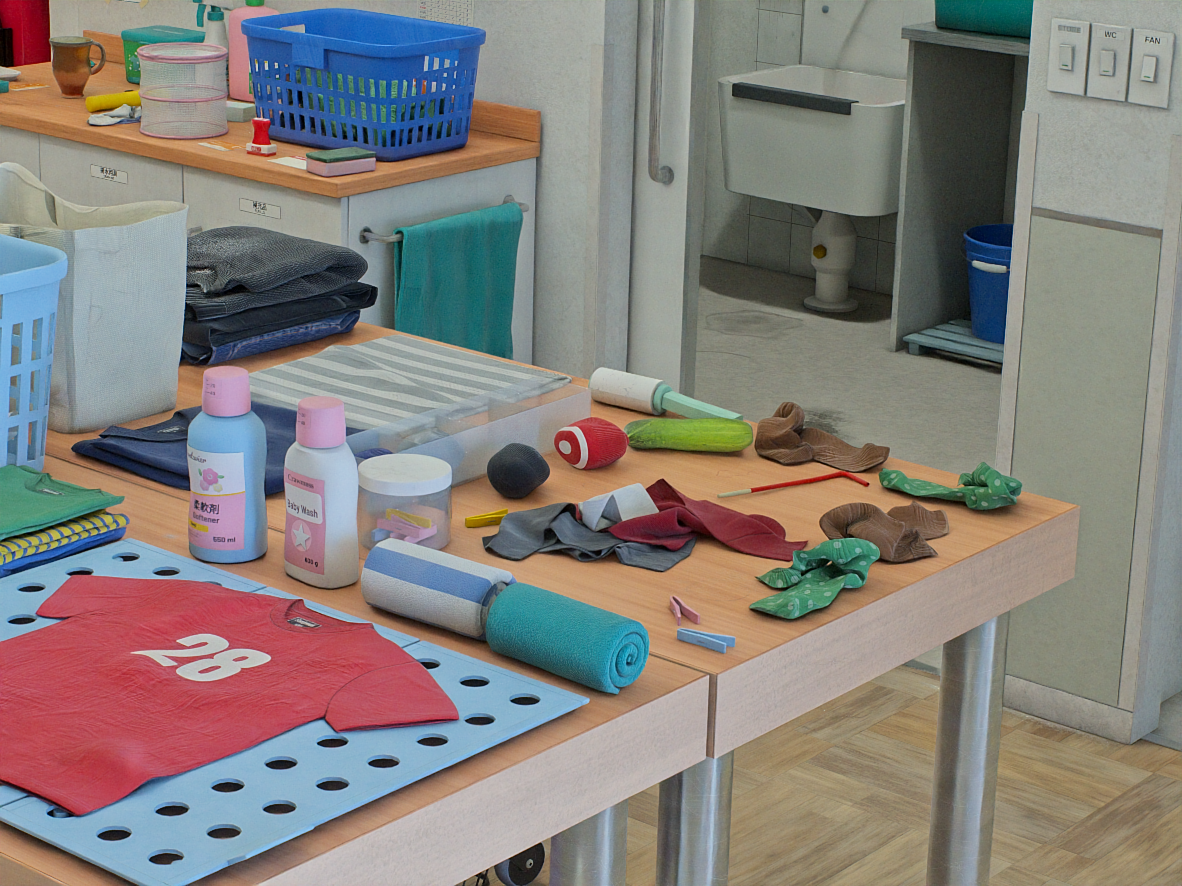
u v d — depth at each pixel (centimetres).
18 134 521.0
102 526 300.4
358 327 397.7
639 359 516.3
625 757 262.5
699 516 310.6
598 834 271.1
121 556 299.8
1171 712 463.9
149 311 346.2
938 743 333.7
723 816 286.1
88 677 261.3
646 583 296.1
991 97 697.7
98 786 237.5
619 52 494.8
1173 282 425.4
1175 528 445.4
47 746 245.4
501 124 508.0
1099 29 423.8
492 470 321.6
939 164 684.5
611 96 495.2
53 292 317.1
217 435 293.9
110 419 346.4
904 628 299.0
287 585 292.4
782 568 295.3
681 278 505.2
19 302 312.5
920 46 665.4
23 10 592.4
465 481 328.9
